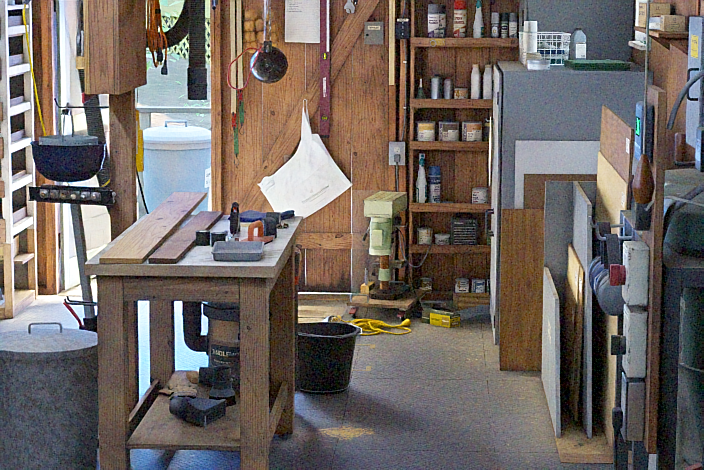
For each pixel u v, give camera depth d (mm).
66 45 10010
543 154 8170
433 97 9722
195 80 7065
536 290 8171
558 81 8137
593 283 4359
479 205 9771
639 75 8115
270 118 9948
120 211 6898
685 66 7054
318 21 9834
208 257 5942
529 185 8171
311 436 7019
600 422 7181
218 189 9918
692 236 3705
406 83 9756
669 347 3623
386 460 6680
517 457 6729
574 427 7100
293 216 6923
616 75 8120
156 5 6949
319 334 7927
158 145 11209
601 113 8149
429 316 9251
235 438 6006
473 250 9809
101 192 6815
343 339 7668
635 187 2024
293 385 6965
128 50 6645
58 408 6225
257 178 9980
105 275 5849
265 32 9514
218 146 9883
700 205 3698
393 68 9727
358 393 7736
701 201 3749
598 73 8123
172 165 11228
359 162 9959
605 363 7102
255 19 9871
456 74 9828
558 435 6941
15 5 9425
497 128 8266
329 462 6649
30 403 6208
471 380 7991
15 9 9689
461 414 7378
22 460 6260
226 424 6191
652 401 3616
